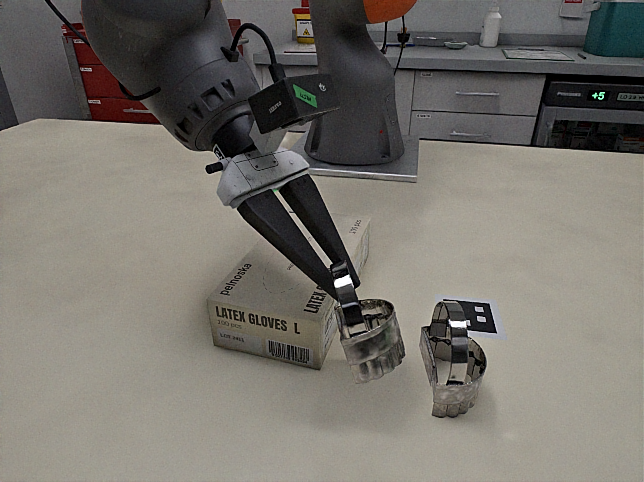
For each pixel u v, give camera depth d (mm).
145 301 561
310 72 1702
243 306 447
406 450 377
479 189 884
